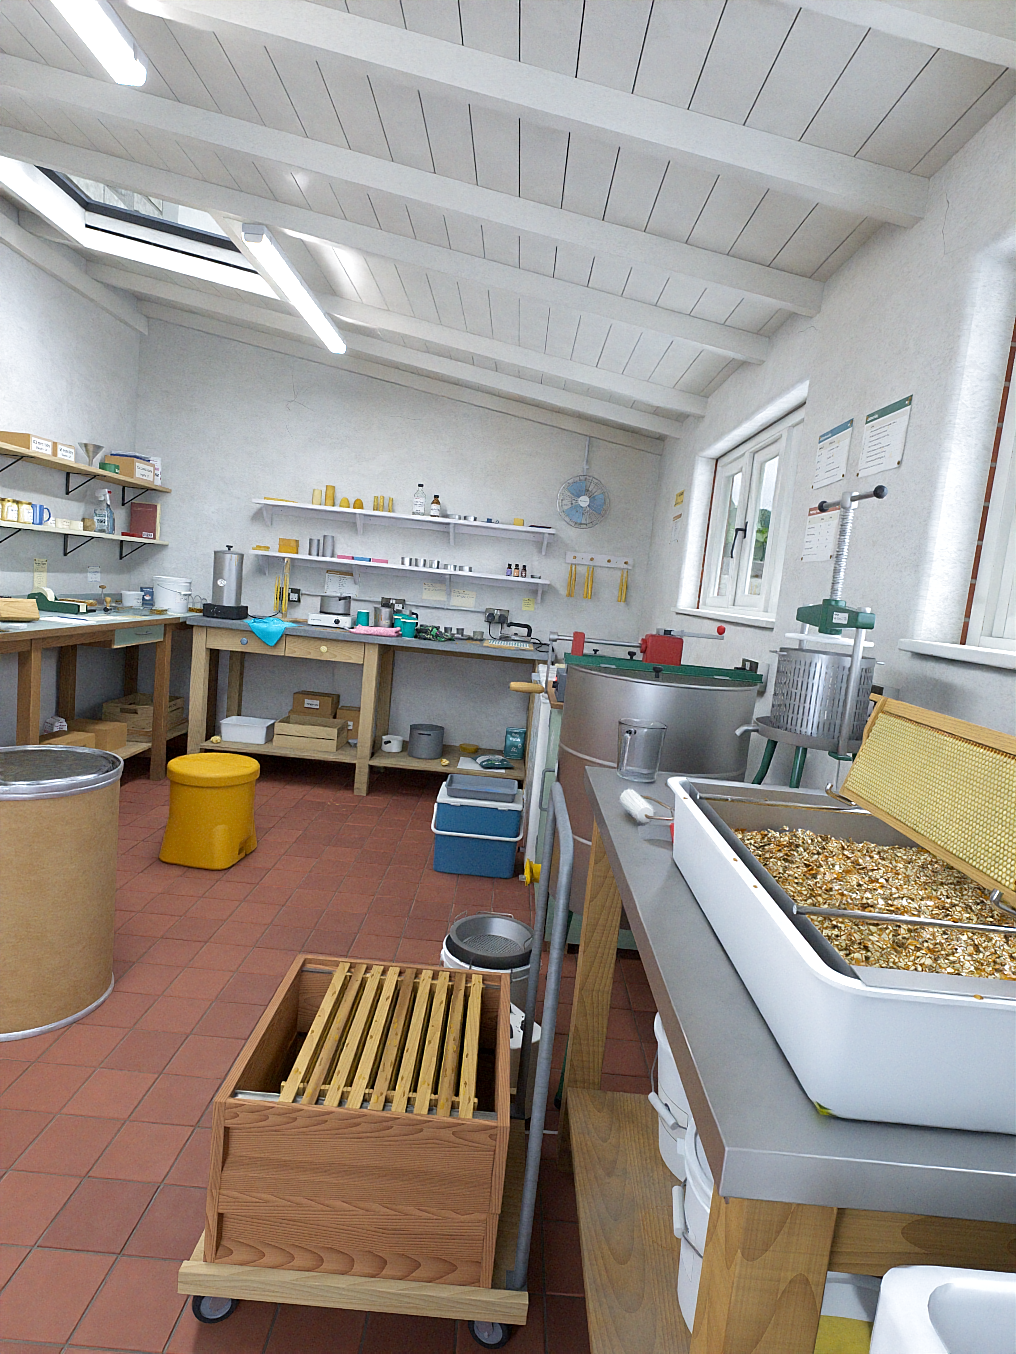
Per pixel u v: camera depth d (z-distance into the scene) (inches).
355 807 155.45
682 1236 42.96
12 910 71.61
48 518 137.71
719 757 70.97
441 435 178.78
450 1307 45.96
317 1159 46.72
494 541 181.72
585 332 119.27
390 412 178.17
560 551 182.00
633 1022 87.14
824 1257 21.79
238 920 101.92
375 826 145.29
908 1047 21.38
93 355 158.70
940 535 57.22
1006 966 28.19
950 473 56.68
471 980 62.84
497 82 61.74
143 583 182.92
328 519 181.08
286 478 179.94
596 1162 54.72
